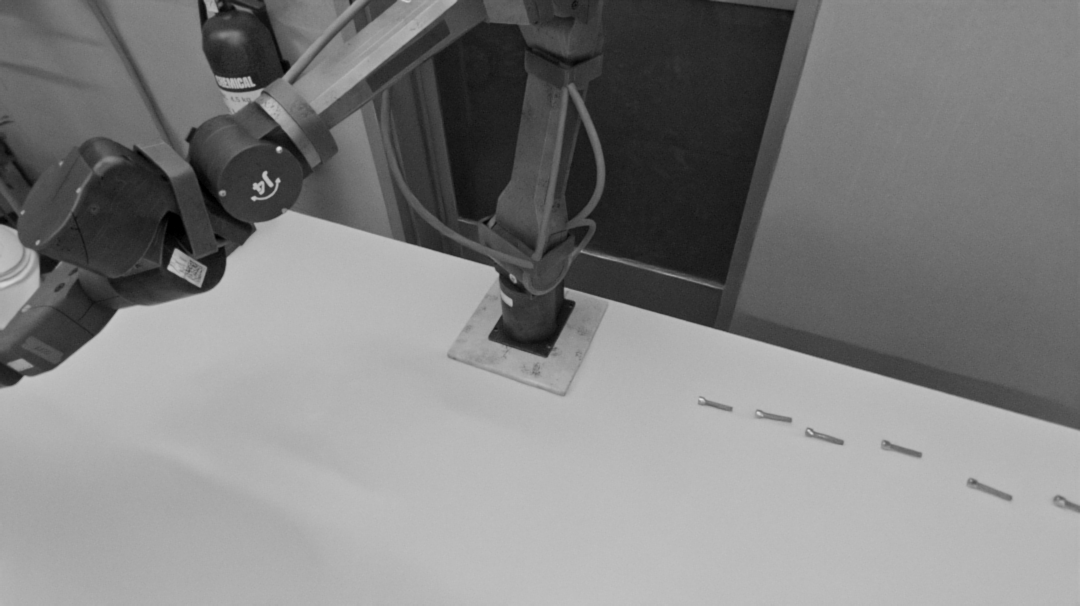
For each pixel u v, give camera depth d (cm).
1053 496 61.6
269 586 59.1
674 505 62.7
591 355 76.0
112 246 37.4
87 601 58.9
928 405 69.2
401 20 44.3
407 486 65.4
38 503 66.0
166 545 62.3
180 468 68.0
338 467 67.3
